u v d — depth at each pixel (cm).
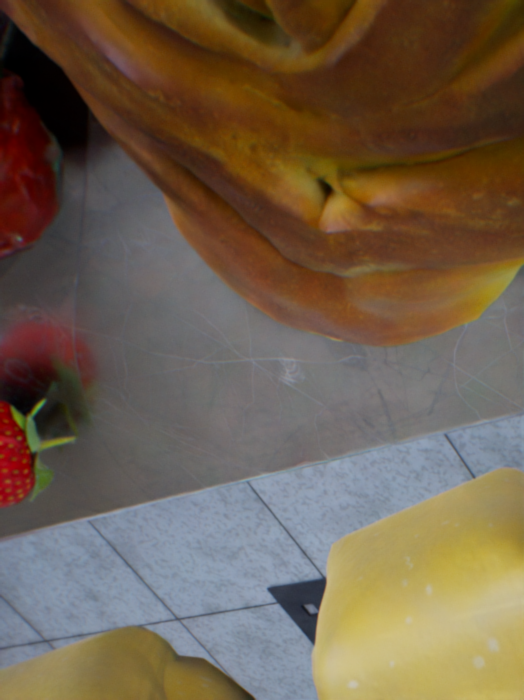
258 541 178.2
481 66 21.5
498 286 27.3
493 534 7.1
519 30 21.0
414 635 7.0
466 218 24.1
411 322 27.3
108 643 8.3
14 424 38.5
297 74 22.8
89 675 8.0
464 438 151.0
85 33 24.4
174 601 195.9
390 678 7.1
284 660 197.6
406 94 22.0
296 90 23.2
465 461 153.7
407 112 22.3
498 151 23.4
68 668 8.1
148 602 198.4
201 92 24.2
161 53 24.0
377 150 23.3
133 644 8.3
